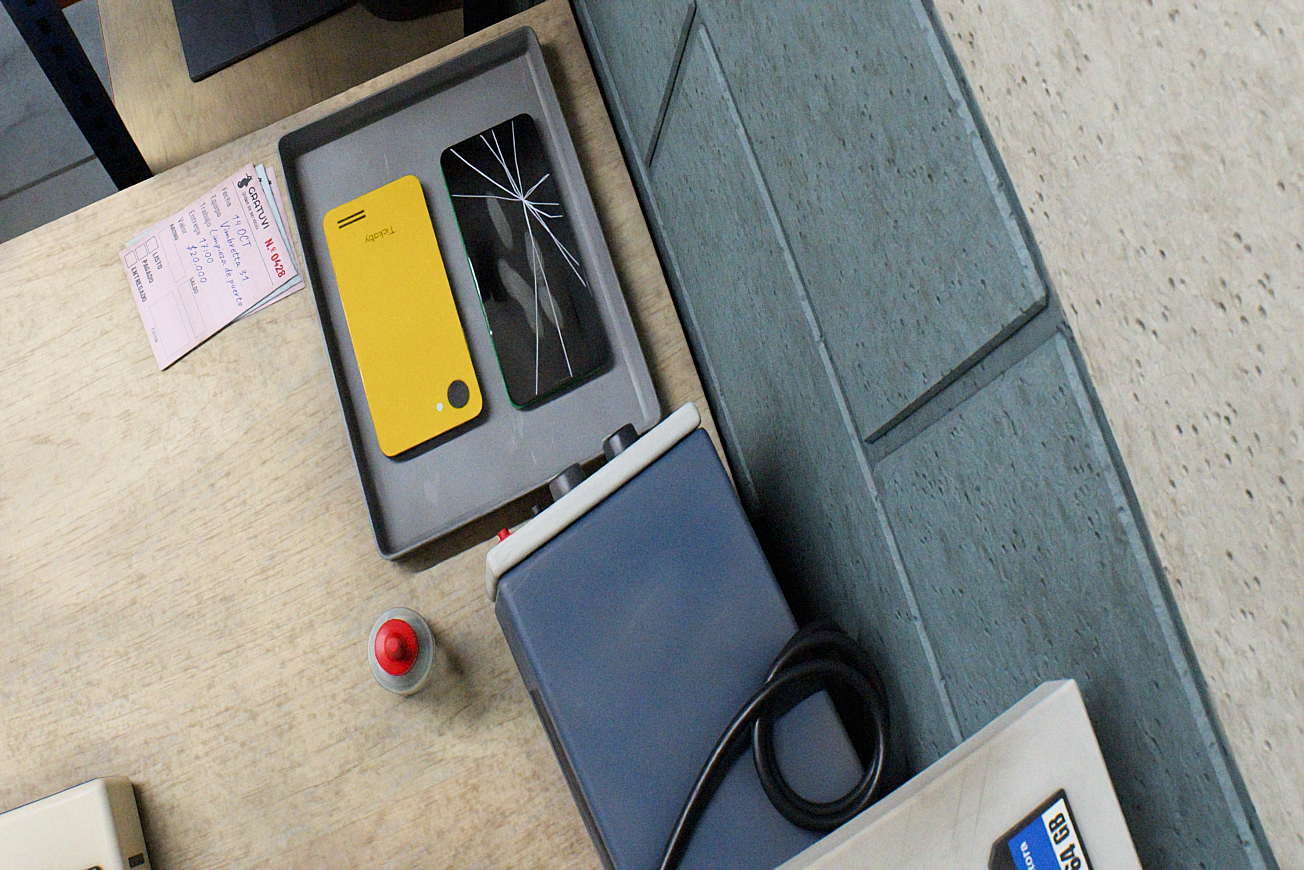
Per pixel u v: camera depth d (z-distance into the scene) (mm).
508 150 786
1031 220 329
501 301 747
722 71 582
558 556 548
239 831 636
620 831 498
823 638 515
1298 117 212
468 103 810
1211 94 239
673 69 656
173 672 672
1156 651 299
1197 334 259
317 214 781
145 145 1149
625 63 749
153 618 684
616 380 735
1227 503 257
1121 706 322
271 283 763
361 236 763
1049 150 312
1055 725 307
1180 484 276
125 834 594
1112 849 292
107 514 709
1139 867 289
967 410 395
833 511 556
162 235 776
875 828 300
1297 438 228
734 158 586
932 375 418
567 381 726
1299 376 224
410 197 773
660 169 726
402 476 715
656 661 528
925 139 385
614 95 798
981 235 360
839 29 433
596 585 542
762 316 599
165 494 714
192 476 718
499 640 679
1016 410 360
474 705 664
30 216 1604
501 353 734
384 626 595
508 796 643
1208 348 256
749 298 613
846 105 442
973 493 402
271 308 760
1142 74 263
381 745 656
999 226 348
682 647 530
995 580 396
